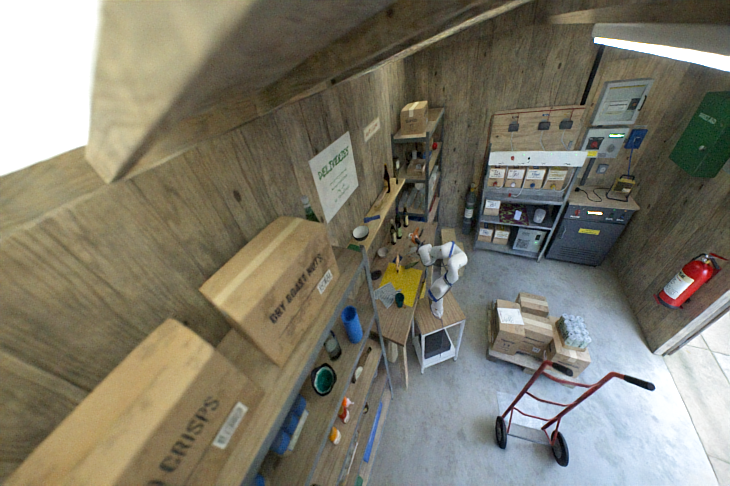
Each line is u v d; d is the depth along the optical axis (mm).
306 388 989
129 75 191
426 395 1991
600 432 1540
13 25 163
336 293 842
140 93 199
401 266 2013
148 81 180
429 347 2047
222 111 849
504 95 2339
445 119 2771
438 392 1987
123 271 538
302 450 823
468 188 3130
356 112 1504
